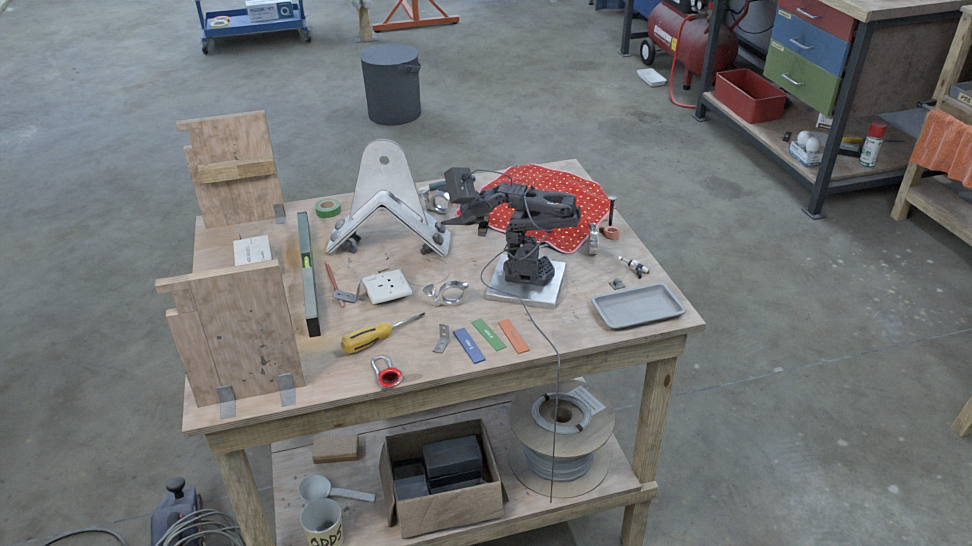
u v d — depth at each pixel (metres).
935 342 2.599
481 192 1.551
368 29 5.075
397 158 1.585
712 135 3.891
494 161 3.712
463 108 4.218
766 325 2.688
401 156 1.582
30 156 3.853
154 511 2.106
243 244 1.642
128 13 5.715
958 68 2.817
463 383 1.424
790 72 3.208
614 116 4.096
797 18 3.105
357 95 4.392
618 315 1.513
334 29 5.329
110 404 2.440
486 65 4.727
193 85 4.561
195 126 1.658
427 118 4.123
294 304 1.567
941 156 2.827
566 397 1.801
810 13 3.023
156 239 3.212
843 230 3.164
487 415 1.972
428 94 4.383
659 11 4.480
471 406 1.998
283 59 4.880
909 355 2.550
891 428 2.294
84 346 2.670
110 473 2.216
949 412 2.341
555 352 1.434
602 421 1.751
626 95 4.316
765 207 3.321
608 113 4.128
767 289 2.854
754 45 4.529
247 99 4.377
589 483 1.785
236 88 4.511
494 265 1.663
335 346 1.459
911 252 3.027
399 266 1.668
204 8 5.777
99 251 3.148
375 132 3.997
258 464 2.232
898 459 2.200
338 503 1.760
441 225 1.710
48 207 3.443
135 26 5.468
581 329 1.485
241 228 1.805
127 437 2.326
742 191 3.435
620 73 4.580
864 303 2.776
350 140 3.927
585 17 5.430
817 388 2.435
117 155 3.843
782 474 2.165
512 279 1.582
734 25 4.072
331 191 3.508
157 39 5.235
